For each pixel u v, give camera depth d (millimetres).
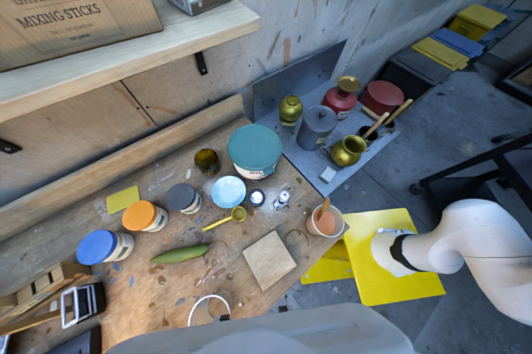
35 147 405
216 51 506
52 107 372
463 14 1641
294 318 127
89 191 536
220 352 51
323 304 1187
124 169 557
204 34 273
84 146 472
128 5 228
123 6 226
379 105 1379
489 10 1708
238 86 660
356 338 94
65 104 382
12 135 365
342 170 747
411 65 1405
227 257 490
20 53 209
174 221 526
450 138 1905
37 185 470
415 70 1384
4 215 431
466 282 1288
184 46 266
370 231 699
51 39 214
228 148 496
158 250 489
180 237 507
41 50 216
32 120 367
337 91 804
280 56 681
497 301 336
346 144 753
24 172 429
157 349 107
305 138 717
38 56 218
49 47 218
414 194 1548
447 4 1420
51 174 472
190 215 536
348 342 91
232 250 498
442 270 451
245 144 507
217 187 568
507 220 344
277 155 494
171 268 471
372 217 725
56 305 425
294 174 616
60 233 496
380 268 641
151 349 107
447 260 442
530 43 2204
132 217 440
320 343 93
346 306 138
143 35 261
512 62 2383
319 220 488
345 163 687
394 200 1550
